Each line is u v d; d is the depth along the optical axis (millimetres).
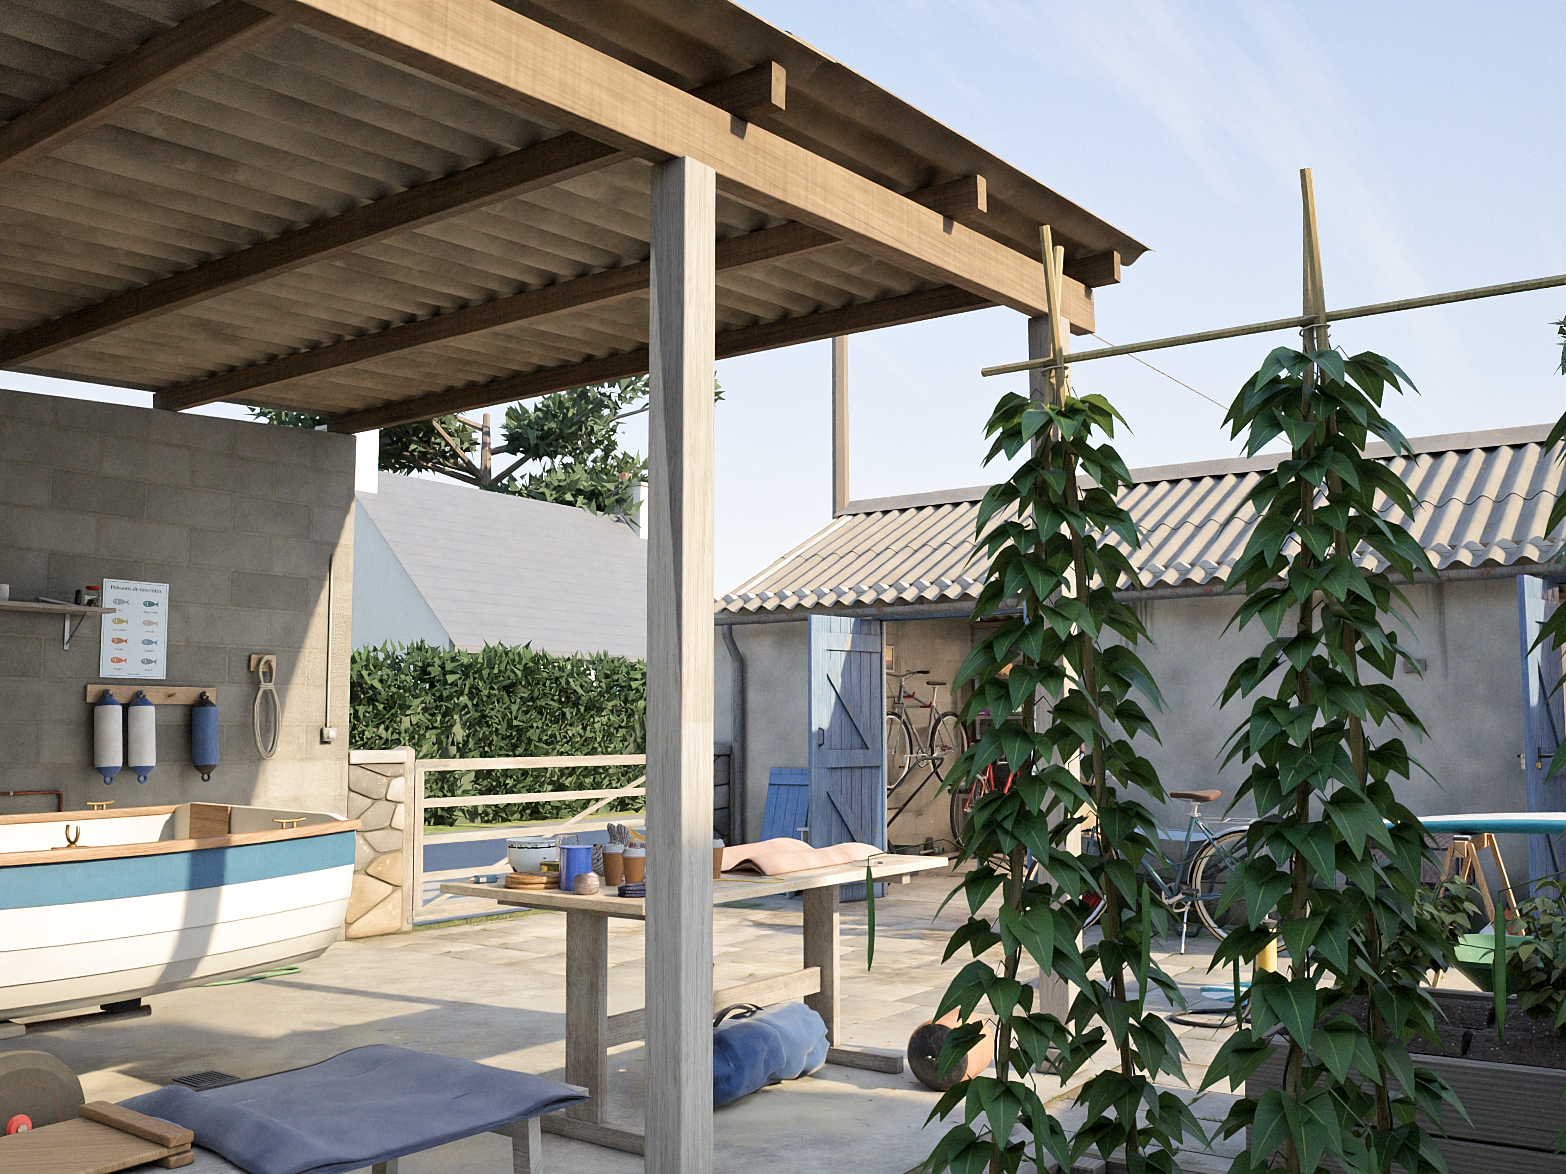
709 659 3441
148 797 7138
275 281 5506
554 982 6805
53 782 6740
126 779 7047
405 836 8519
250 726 7647
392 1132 2728
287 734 7834
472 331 5953
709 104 3600
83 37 3390
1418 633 8128
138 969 3984
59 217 4615
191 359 6864
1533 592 7332
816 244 4904
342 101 3829
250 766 7631
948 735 13867
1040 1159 1605
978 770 1867
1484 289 1723
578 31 3526
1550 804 7364
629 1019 4372
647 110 3398
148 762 6992
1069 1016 2108
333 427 8340
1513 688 7800
